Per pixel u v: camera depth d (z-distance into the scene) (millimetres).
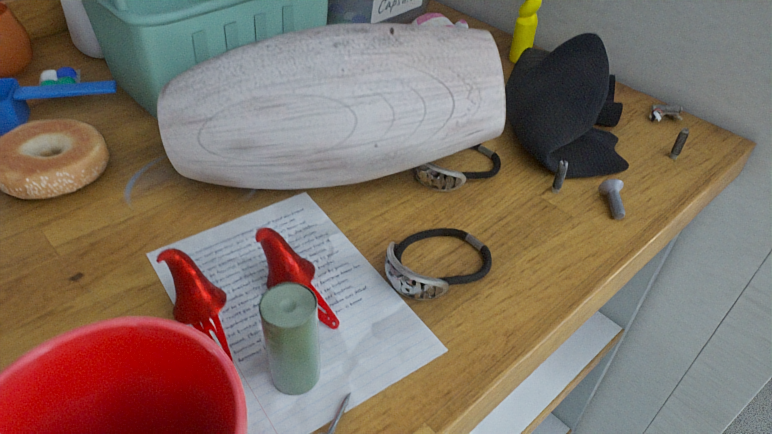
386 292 388
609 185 459
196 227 427
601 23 601
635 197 473
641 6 563
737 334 645
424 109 388
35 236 414
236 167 407
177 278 345
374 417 322
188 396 267
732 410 696
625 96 591
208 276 392
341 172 410
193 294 350
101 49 552
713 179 495
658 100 588
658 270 670
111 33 498
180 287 348
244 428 213
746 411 1340
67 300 373
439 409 327
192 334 243
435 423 321
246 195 456
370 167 410
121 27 470
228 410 239
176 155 412
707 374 699
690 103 570
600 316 751
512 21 681
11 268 391
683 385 734
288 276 370
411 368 346
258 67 389
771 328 612
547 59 520
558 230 440
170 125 404
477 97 392
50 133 460
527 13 596
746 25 504
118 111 535
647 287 682
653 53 575
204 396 260
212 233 423
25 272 389
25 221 425
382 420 321
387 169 419
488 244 426
